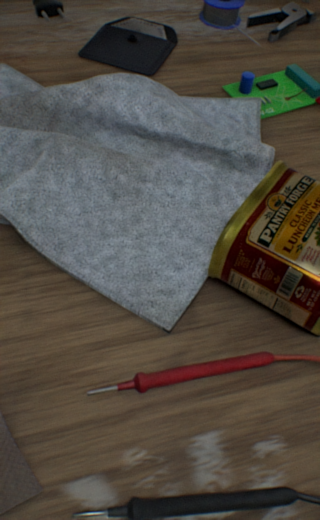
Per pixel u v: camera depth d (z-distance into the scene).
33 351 0.304
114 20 0.568
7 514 0.248
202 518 0.253
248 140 0.395
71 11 0.575
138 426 0.280
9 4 0.576
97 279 0.334
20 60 0.503
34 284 0.335
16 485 0.254
